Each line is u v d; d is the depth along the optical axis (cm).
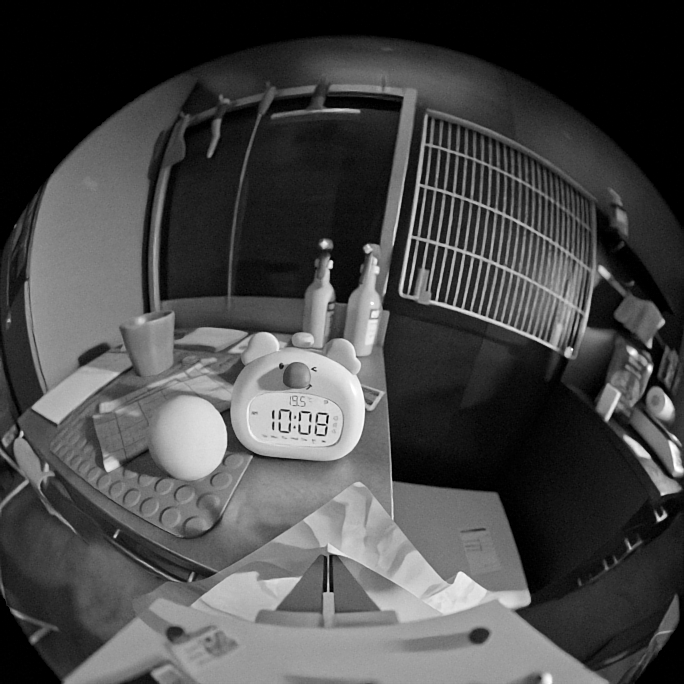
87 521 63.0
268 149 29.0
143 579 57.4
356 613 6.5
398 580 12.1
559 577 36.7
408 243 39.6
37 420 15.6
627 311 31.9
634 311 29.0
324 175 34.6
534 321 48.0
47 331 19.2
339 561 11.5
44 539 36.9
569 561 35.7
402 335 56.5
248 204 38.9
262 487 18.9
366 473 22.1
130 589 50.9
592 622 43.7
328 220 41.8
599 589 59.1
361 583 12.0
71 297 23.5
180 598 16.4
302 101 18.0
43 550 32.1
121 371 31.3
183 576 52.2
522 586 41.9
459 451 75.1
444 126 21.0
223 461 20.0
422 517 61.1
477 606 5.1
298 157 31.2
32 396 24.0
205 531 14.2
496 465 77.3
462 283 46.8
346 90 14.2
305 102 18.4
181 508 15.0
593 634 36.9
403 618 12.1
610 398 34.5
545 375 55.7
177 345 42.2
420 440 74.1
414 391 64.8
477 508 64.9
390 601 11.8
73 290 23.2
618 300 33.2
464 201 34.5
